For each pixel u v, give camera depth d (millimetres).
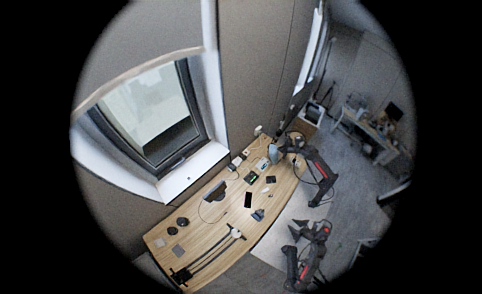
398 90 950
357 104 1994
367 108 1816
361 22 760
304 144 604
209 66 430
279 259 442
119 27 92
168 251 400
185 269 305
